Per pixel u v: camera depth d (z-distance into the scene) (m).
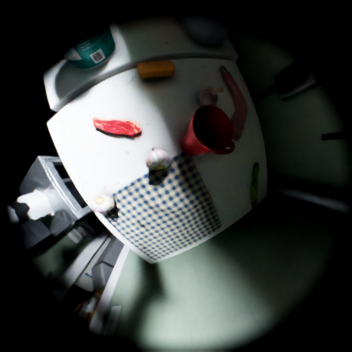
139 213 0.213
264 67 0.151
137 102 0.147
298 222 0.221
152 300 0.198
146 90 0.143
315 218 0.178
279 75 0.114
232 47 0.129
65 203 0.238
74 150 0.134
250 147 0.245
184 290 0.218
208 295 0.180
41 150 0.513
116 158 0.169
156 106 0.160
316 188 0.165
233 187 0.265
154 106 0.159
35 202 0.149
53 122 0.096
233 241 0.336
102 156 0.159
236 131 0.210
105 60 0.086
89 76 0.091
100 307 0.152
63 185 0.251
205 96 0.147
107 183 0.177
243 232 0.350
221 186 0.252
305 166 0.209
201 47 0.121
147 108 0.157
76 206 0.283
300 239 0.172
